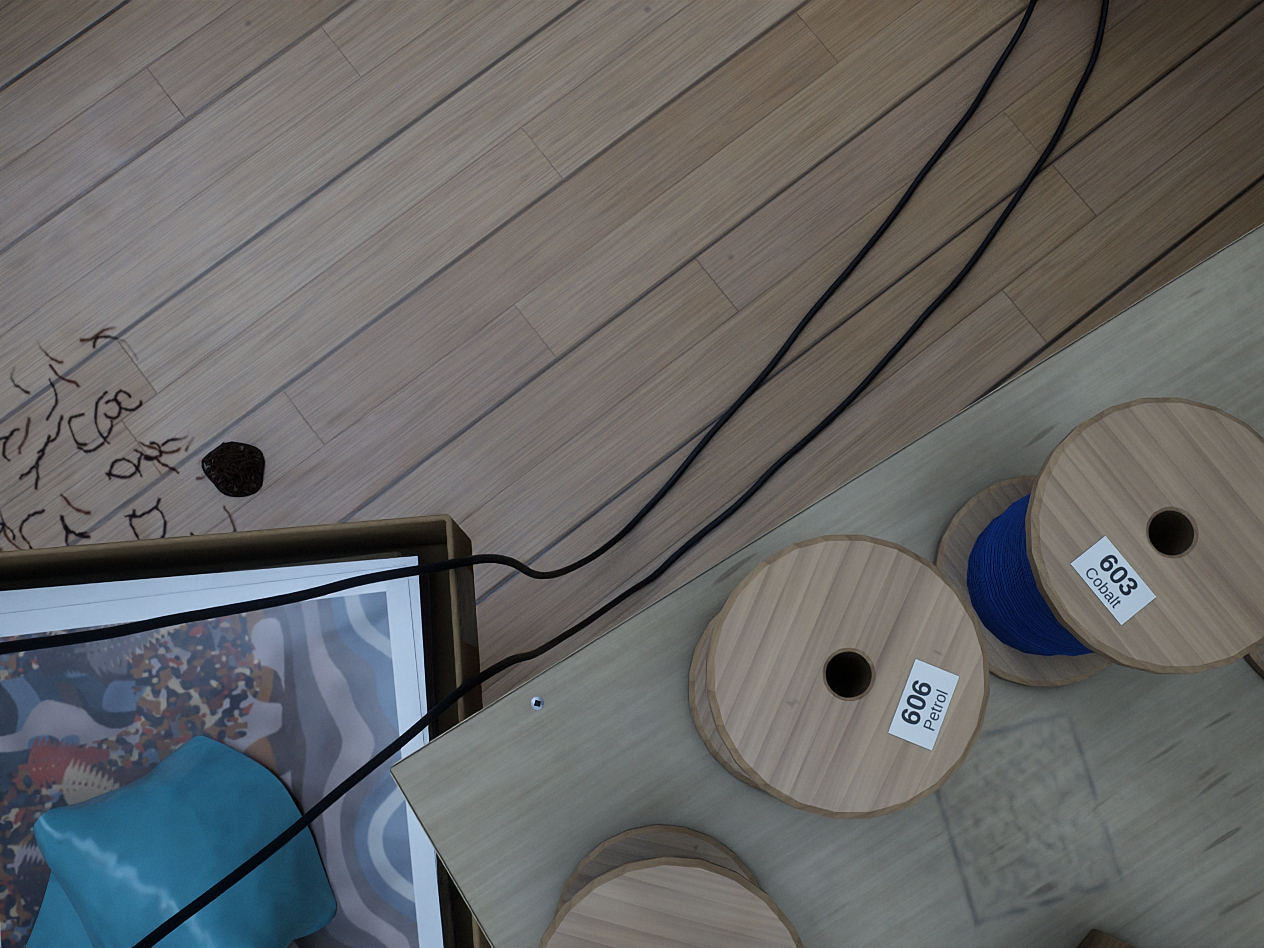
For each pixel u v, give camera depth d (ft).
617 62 4.603
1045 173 4.547
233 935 2.628
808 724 1.405
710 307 4.481
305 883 2.827
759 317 4.476
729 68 4.600
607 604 4.170
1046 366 1.964
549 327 4.471
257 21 4.624
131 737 2.958
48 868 2.918
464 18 4.626
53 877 2.839
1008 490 1.904
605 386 4.443
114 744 2.956
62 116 4.576
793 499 4.390
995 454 1.945
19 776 2.946
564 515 4.382
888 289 4.490
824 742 1.402
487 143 4.562
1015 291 4.489
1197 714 1.893
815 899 1.857
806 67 4.601
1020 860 1.865
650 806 1.875
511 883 1.860
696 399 4.437
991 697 1.896
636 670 1.901
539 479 4.399
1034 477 1.911
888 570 1.428
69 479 4.399
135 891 2.657
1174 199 4.535
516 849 1.867
